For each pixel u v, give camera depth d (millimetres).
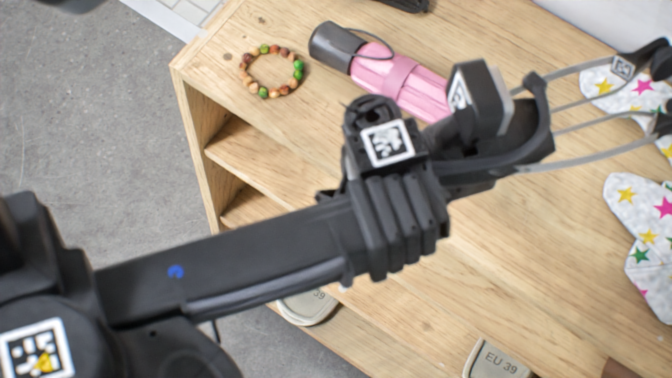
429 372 2081
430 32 1693
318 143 1635
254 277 1082
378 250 1083
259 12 1712
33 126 2328
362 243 1091
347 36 1639
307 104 1657
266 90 1655
